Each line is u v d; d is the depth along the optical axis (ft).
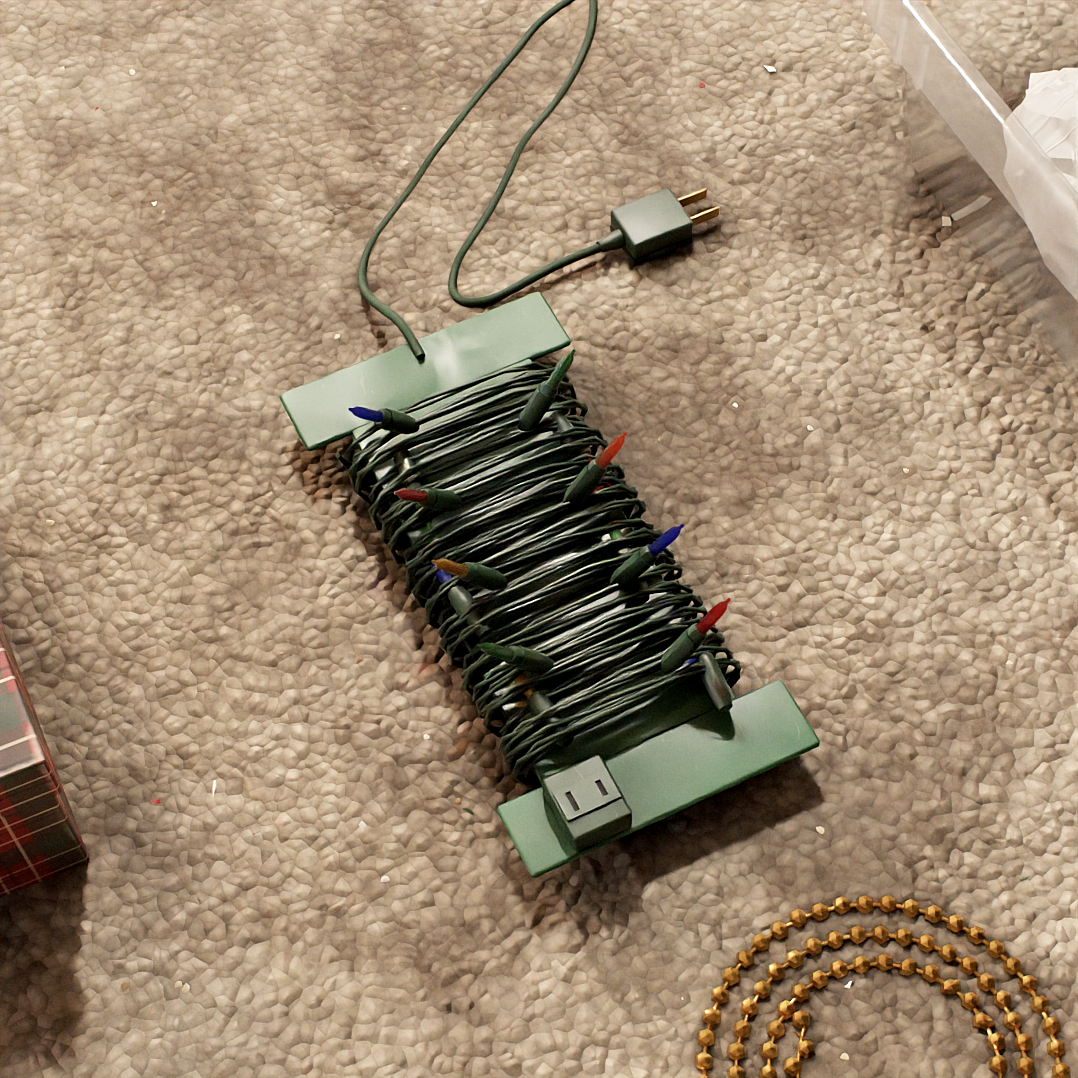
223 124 3.562
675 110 3.565
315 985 2.811
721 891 2.865
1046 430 3.230
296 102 3.584
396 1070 2.751
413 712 3.009
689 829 2.911
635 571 2.931
